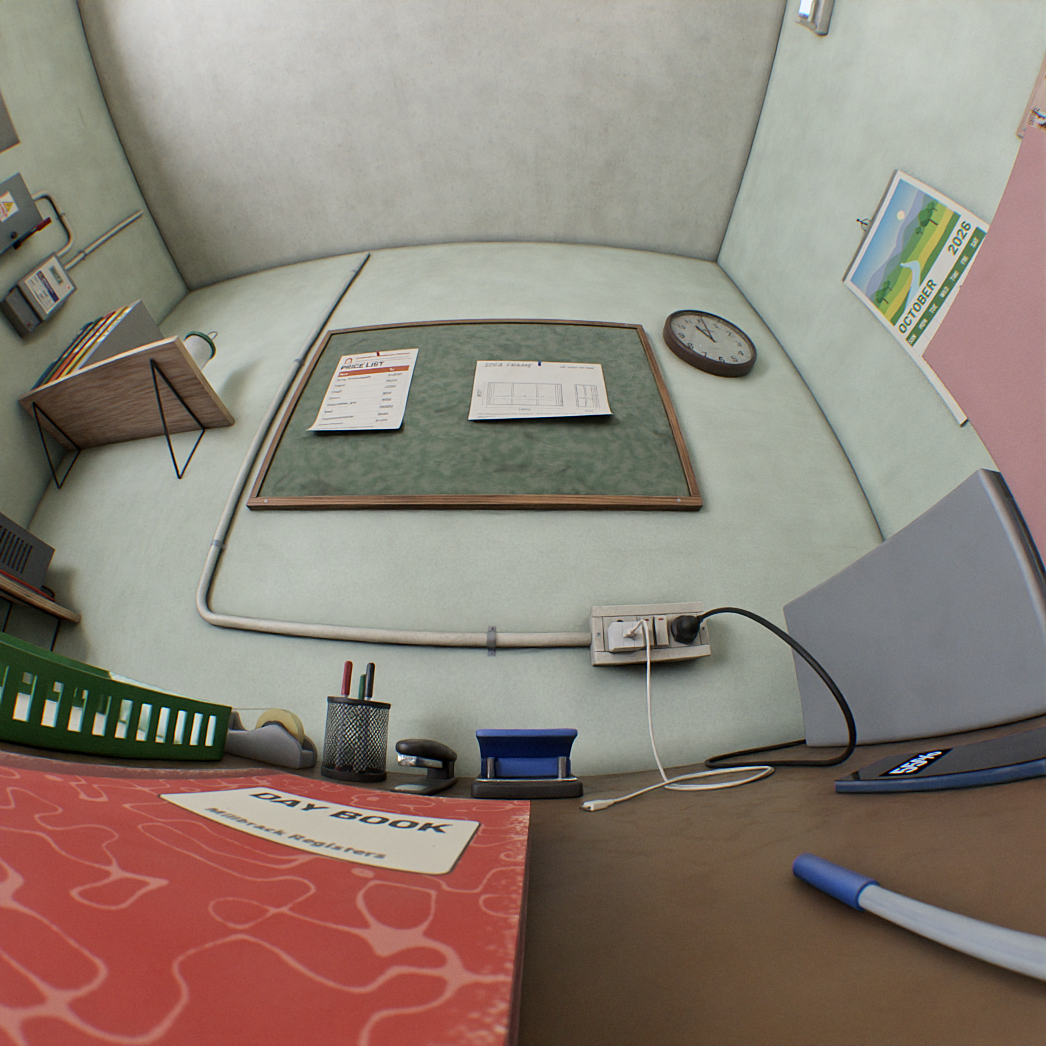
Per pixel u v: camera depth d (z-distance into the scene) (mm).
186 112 622
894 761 173
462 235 1290
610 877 133
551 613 604
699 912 88
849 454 779
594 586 627
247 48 506
